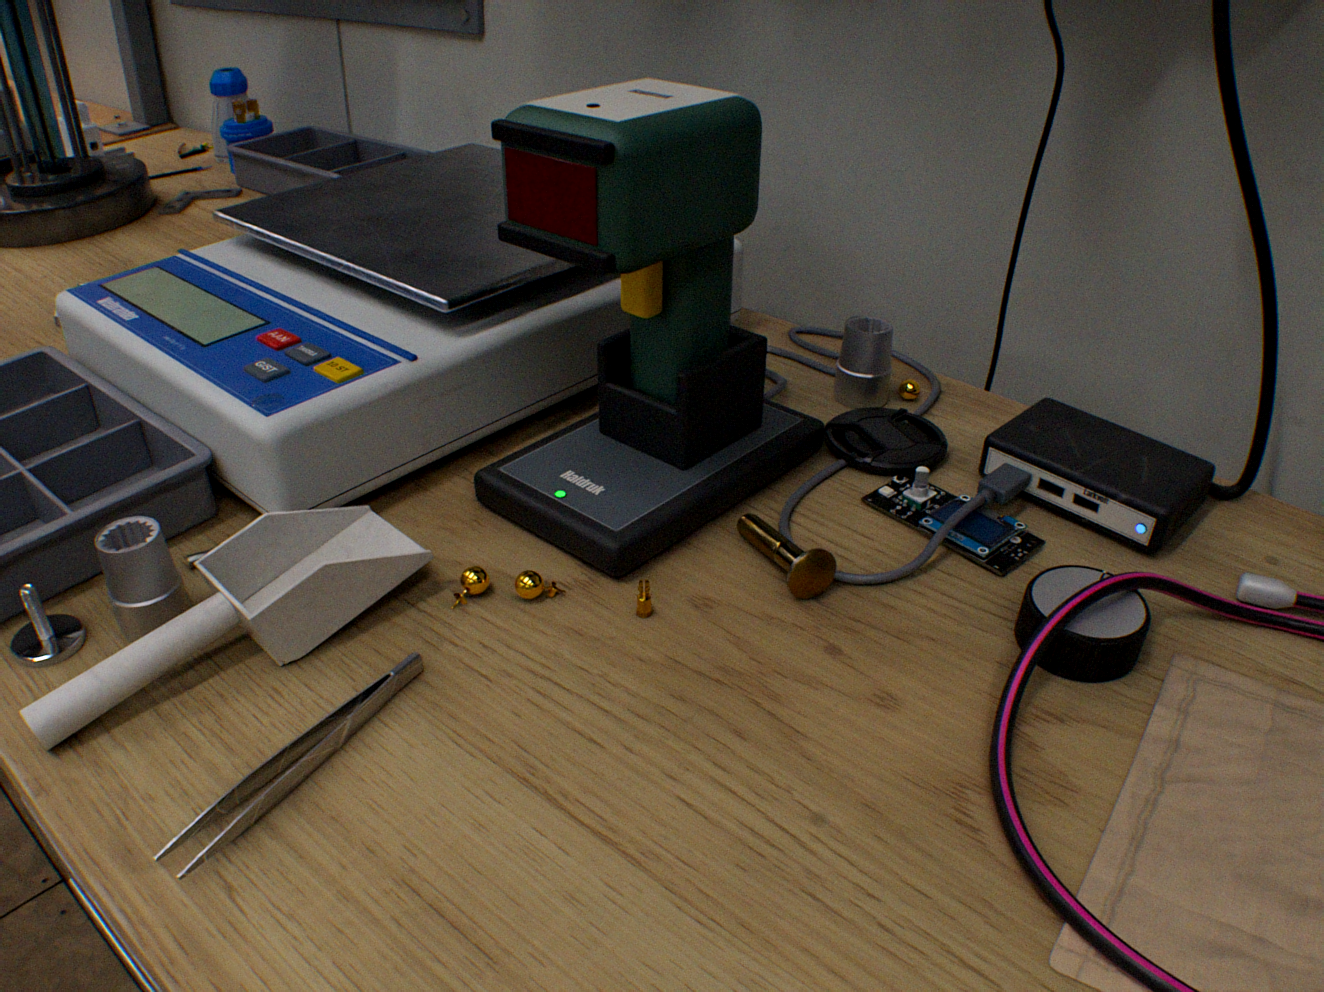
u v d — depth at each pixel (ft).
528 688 1.246
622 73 2.305
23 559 1.311
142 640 1.189
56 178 2.703
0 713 1.178
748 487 1.570
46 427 1.672
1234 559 1.469
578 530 1.423
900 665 1.283
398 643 1.311
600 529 1.416
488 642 1.316
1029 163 1.770
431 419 1.575
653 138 1.180
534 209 1.267
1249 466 1.568
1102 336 1.819
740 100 1.297
